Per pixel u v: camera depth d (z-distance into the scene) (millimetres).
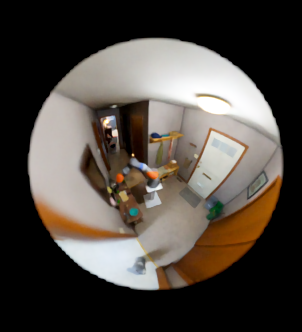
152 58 118
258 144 659
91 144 928
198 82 252
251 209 516
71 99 282
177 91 519
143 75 257
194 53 65
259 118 232
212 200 1902
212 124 1370
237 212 808
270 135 308
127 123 3247
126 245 1113
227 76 103
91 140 972
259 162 704
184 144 2284
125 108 2393
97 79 198
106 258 738
